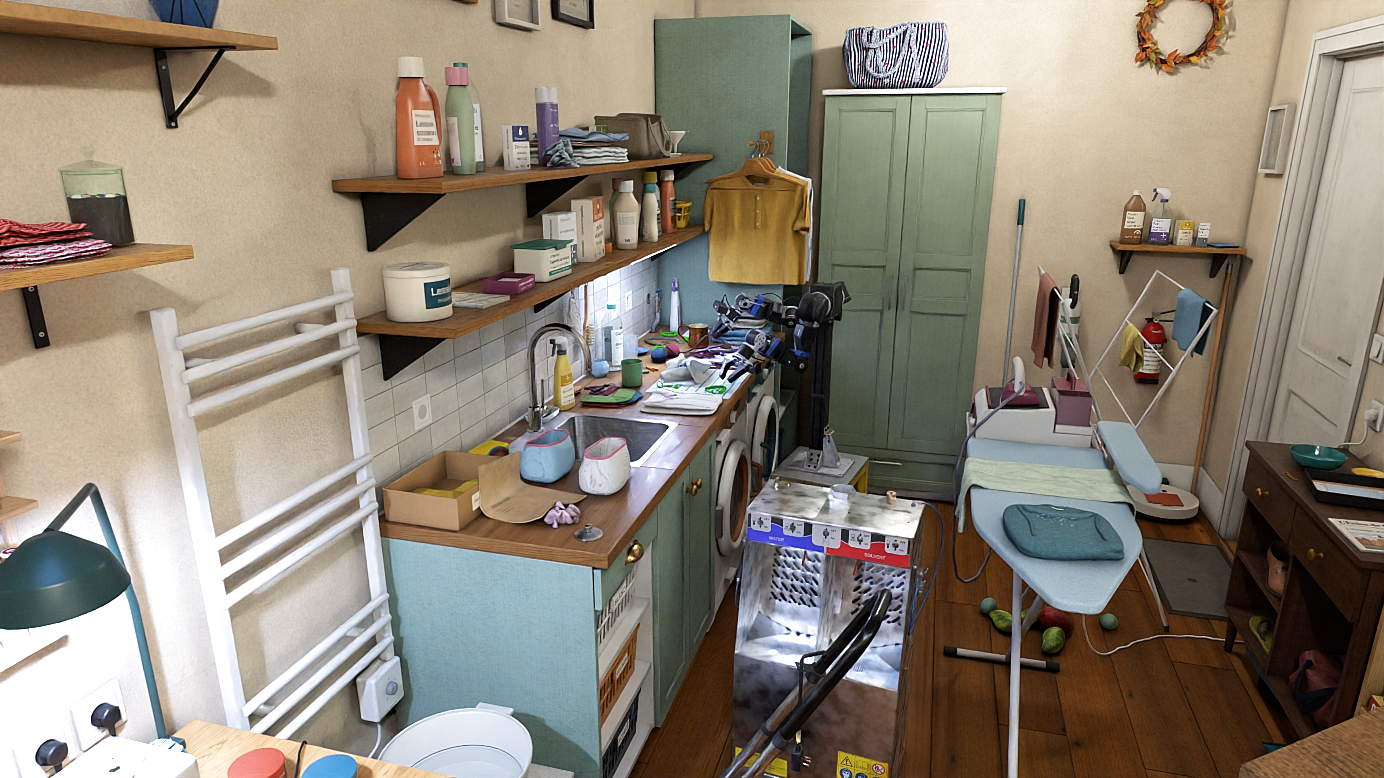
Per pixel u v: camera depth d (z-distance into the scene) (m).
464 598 2.110
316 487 1.812
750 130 3.880
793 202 3.741
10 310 1.267
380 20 2.028
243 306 1.695
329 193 1.907
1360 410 2.853
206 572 1.573
